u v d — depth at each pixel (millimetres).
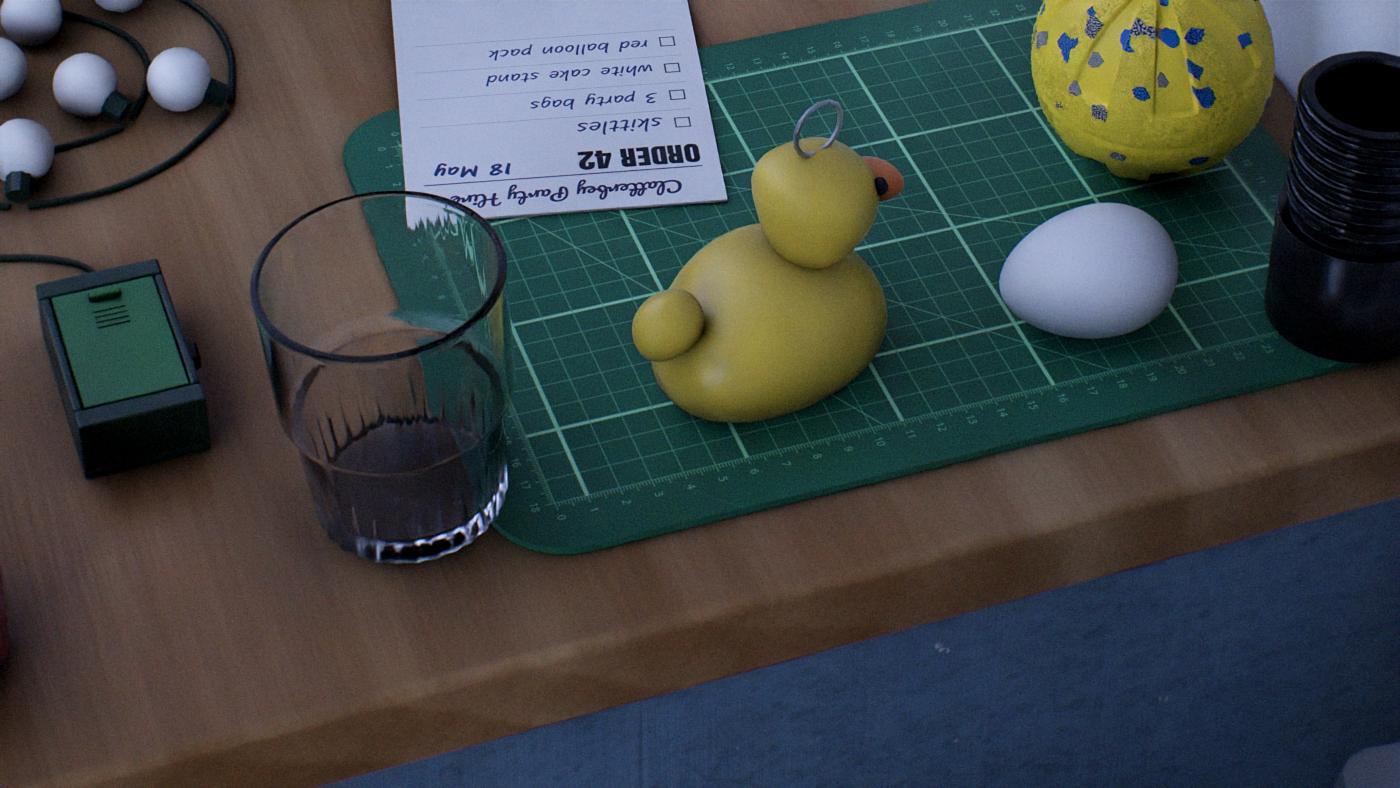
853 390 1008
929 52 1151
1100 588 1001
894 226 1072
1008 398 1005
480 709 923
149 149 1108
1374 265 996
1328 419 1002
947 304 1041
